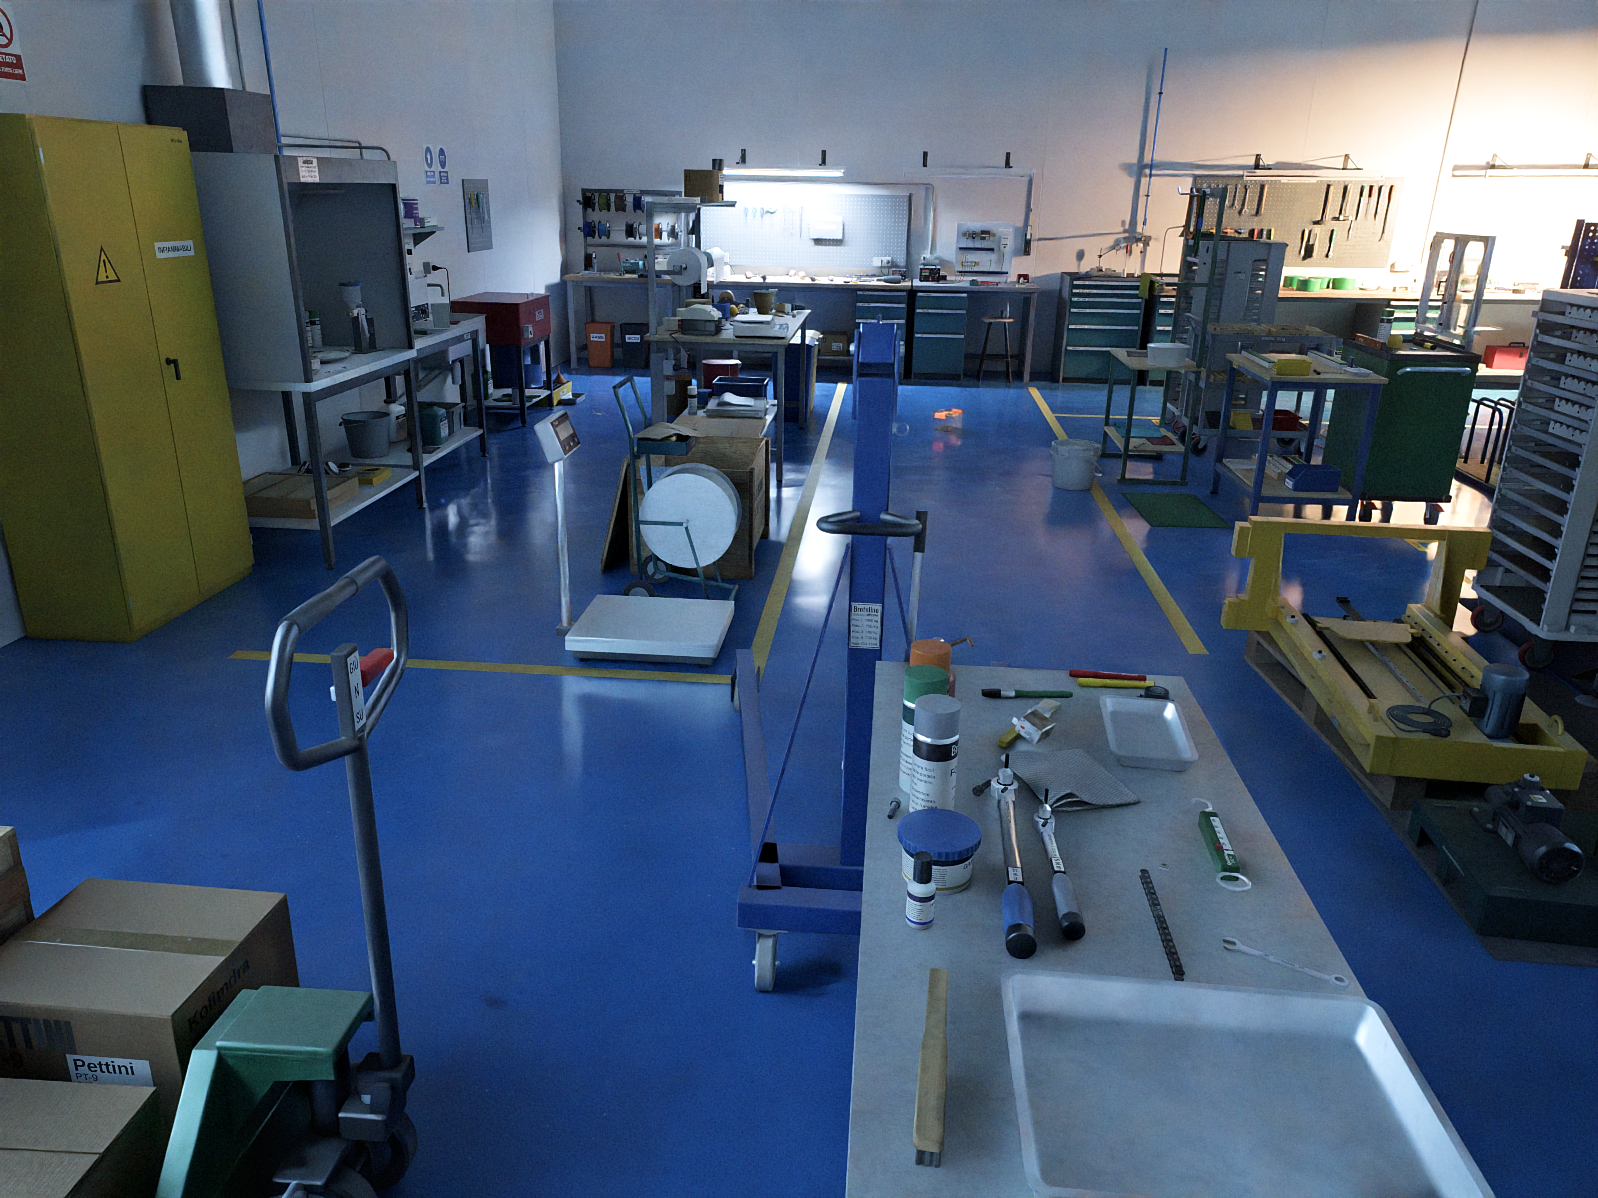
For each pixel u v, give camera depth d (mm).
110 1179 1875
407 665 4528
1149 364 7361
